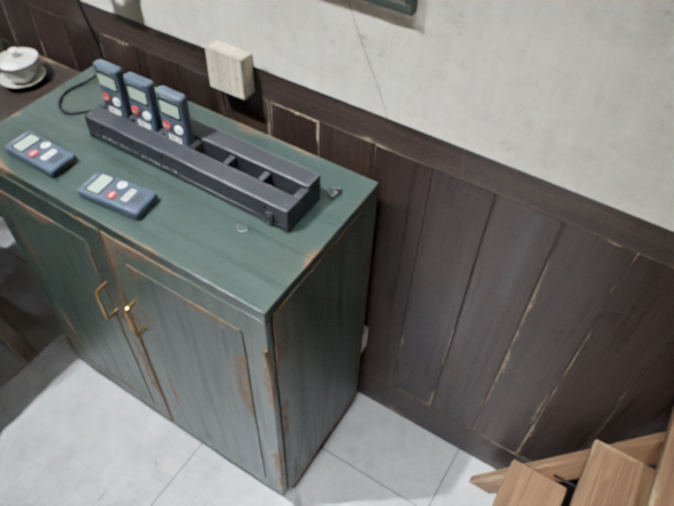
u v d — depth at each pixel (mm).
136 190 1050
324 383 1367
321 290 1085
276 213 999
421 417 1665
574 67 808
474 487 1596
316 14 984
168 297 1066
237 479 1597
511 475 1376
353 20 953
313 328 1136
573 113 852
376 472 1618
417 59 935
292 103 1148
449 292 1256
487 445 1569
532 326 1185
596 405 1232
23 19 1470
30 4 1410
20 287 1992
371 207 1128
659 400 1123
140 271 1065
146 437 1666
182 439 1665
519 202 1006
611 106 815
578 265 1024
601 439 1294
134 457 1628
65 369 1797
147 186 1086
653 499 867
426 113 993
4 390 1746
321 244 1004
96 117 1133
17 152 1111
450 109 962
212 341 1086
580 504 1099
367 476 1610
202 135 1092
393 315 1421
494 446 1554
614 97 804
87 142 1163
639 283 978
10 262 2061
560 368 1219
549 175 940
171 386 1404
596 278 1021
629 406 1179
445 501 1571
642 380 1114
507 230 1061
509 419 1438
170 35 1212
